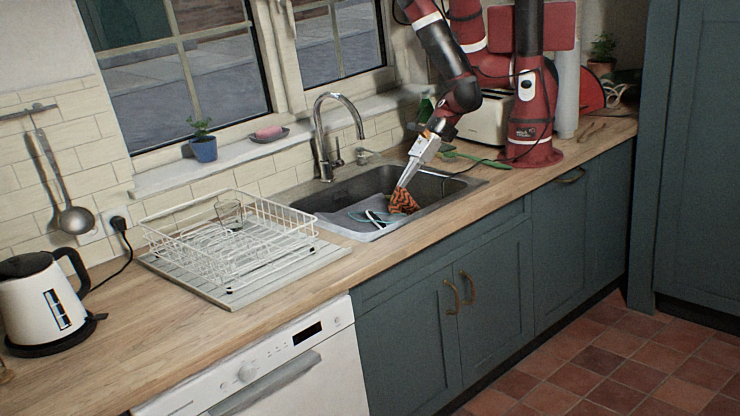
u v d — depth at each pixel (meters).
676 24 2.359
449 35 2.082
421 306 2.111
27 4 1.697
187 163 2.140
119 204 1.977
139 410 1.507
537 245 2.455
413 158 2.269
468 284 2.234
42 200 1.834
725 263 2.599
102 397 1.435
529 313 2.553
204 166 2.101
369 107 2.513
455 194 2.182
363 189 2.450
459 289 2.208
